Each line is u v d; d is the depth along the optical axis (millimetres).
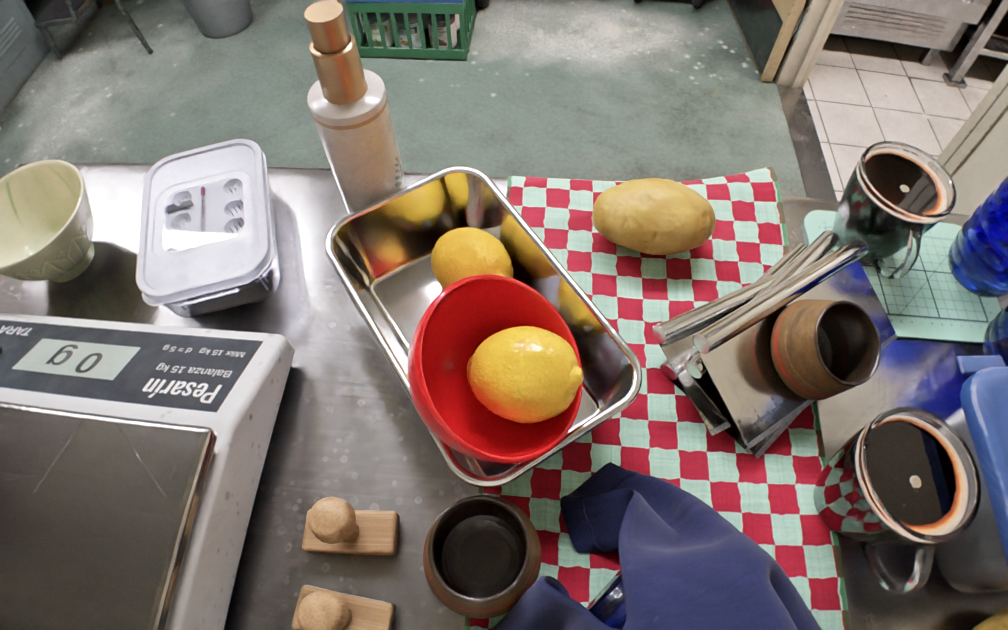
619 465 408
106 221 522
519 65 2016
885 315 451
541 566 375
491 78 1980
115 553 285
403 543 383
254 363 393
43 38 2089
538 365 321
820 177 1756
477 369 341
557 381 323
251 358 396
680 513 368
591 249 503
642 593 296
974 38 1861
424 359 356
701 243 473
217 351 401
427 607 363
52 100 1974
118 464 310
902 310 470
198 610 309
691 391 418
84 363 383
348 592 367
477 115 1886
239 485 357
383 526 371
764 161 1791
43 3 2348
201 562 313
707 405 415
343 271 408
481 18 2160
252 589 367
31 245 484
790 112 1905
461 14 1864
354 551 364
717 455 412
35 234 488
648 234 458
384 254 473
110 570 281
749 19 2032
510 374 324
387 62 2026
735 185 535
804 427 422
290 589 367
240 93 1953
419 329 311
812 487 399
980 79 2055
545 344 328
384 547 365
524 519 344
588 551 378
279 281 487
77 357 388
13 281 488
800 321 389
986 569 368
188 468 309
